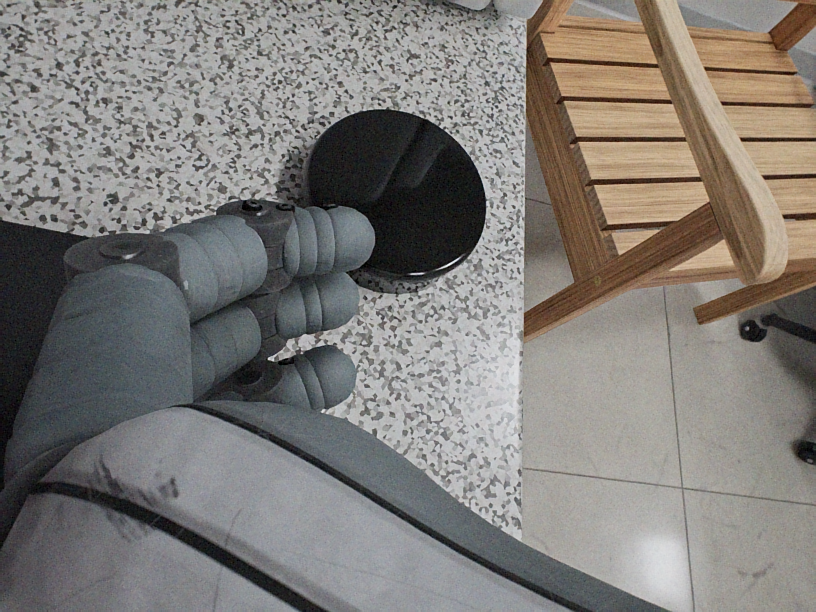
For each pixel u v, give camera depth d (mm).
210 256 94
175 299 80
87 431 52
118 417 53
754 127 1032
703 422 1288
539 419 1167
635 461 1202
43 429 52
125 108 212
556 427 1173
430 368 214
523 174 260
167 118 216
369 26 261
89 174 200
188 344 77
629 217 858
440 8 278
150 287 77
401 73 257
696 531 1191
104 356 61
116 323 67
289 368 127
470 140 257
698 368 1335
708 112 670
